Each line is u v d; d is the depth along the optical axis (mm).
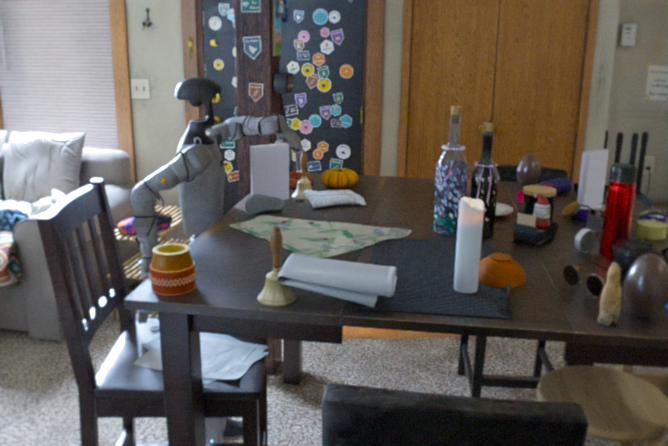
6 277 2878
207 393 1550
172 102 3761
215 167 1951
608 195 1632
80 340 1510
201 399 1509
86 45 3790
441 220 1801
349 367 2933
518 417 869
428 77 3478
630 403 1540
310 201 2125
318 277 1289
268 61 2487
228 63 3645
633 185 1603
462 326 1255
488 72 3419
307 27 3518
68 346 1510
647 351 1285
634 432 1421
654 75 3734
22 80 3923
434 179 2545
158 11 3632
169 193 3918
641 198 3642
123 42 3697
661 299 1249
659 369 2935
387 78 3516
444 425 881
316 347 3118
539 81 3385
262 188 2137
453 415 874
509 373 2895
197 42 3642
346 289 1290
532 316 1296
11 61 3896
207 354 1731
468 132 3520
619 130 3851
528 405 896
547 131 3447
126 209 3564
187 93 1922
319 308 1322
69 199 1631
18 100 3957
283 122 2270
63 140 3502
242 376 1622
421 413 882
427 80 3483
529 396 2707
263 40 2468
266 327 1394
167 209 3756
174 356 1426
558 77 3363
